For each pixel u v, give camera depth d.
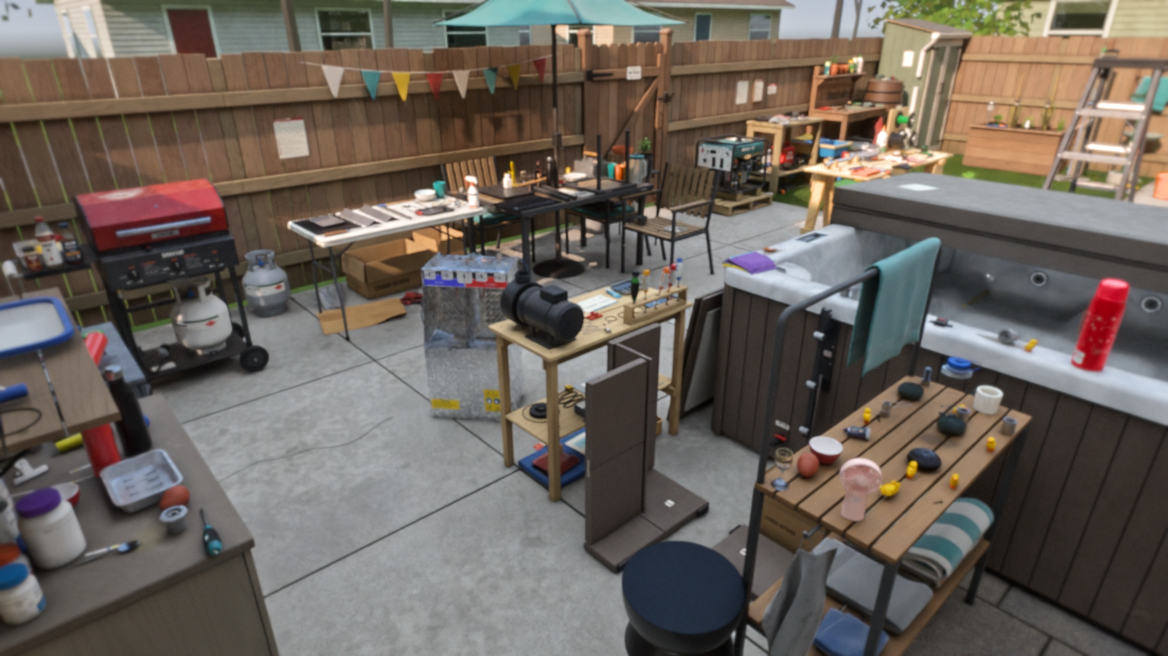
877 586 2.082
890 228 3.558
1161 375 3.142
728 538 2.724
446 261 3.487
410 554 2.705
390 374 4.113
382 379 4.055
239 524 1.601
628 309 2.927
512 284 2.853
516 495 3.043
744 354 3.193
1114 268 2.878
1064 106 9.611
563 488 3.088
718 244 6.540
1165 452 2.052
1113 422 2.133
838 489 1.806
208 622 1.562
